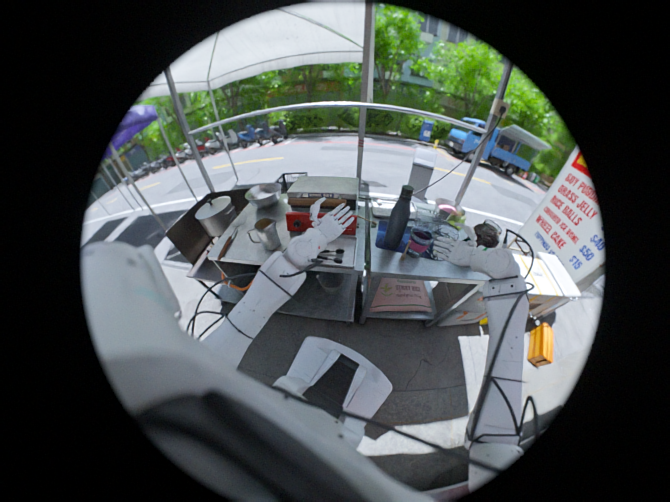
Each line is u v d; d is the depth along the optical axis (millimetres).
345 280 1373
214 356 87
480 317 1075
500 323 242
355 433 194
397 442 695
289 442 65
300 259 366
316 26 930
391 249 702
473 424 136
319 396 340
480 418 166
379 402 621
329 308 1210
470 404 790
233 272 889
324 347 824
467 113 5750
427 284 1261
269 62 1483
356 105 607
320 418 160
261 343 1123
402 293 1096
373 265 648
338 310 1200
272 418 89
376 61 5060
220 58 1133
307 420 114
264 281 324
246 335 288
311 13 636
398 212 563
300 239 381
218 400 63
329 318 1159
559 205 880
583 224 637
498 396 171
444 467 532
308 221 725
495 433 135
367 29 379
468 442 154
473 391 847
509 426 128
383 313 1108
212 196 1065
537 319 1081
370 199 983
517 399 148
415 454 627
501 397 166
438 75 5163
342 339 1175
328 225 477
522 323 210
